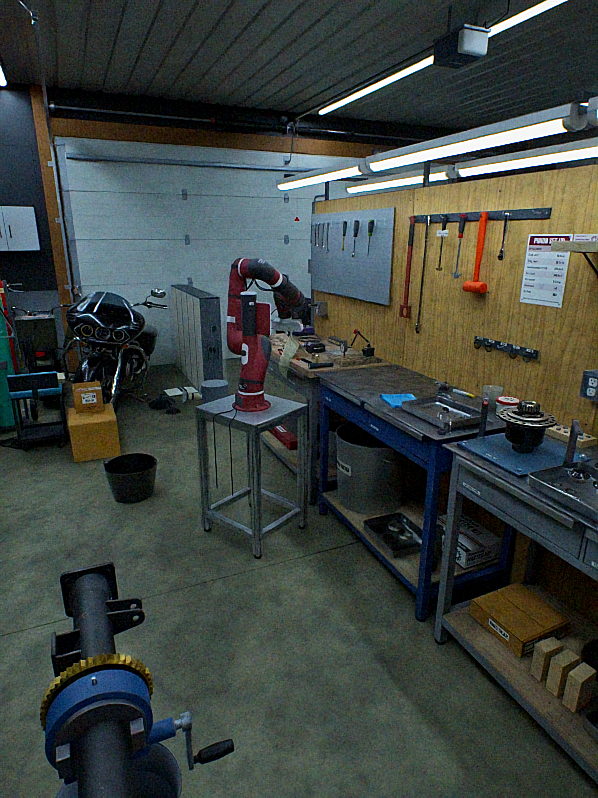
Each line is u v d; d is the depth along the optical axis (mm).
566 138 7648
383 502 2831
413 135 7445
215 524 3053
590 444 1910
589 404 1968
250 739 1749
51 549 2805
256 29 4007
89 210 5965
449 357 2679
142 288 6447
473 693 1928
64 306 5686
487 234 2336
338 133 6865
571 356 2014
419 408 2317
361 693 1926
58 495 3389
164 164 6147
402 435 2227
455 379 2657
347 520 2826
